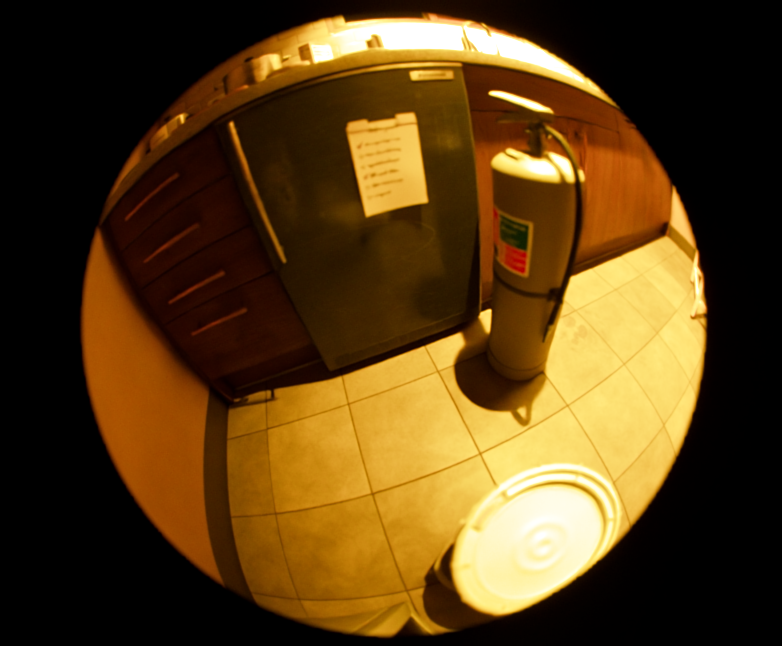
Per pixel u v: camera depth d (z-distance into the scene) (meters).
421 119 0.483
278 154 0.454
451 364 0.881
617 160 0.677
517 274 0.551
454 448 0.684
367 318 0.801
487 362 0.856
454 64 0.392
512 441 0.658
